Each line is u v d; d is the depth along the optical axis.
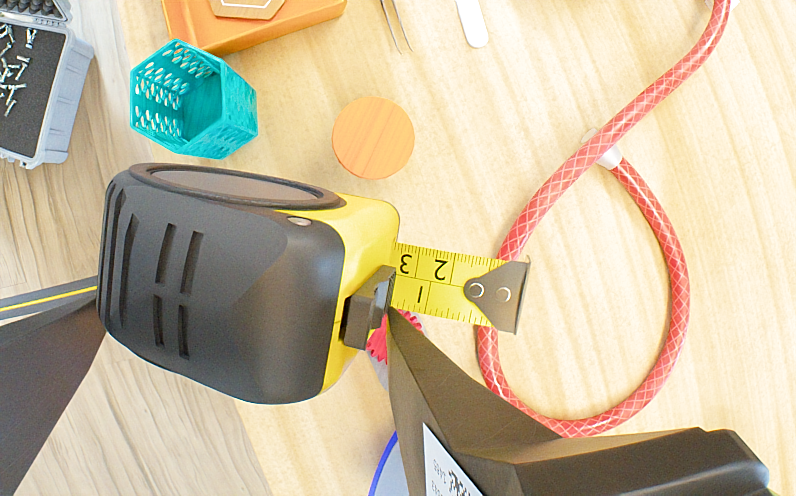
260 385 0.078
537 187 0.330
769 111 0.315
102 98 1.341
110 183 0.107
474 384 0.067
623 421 0.270
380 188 0.343
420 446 0.066
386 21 0.366
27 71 1.219
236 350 0.079
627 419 0.270
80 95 1.343
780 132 0.309
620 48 0.342
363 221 0.100
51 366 0.089
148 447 1.124
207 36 0.376
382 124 0.299
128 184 0.099
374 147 0.296
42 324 0.090
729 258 0.297
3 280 1.263
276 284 0.080
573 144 0.333
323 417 0.312
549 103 0.341
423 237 0.332
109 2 1.401
